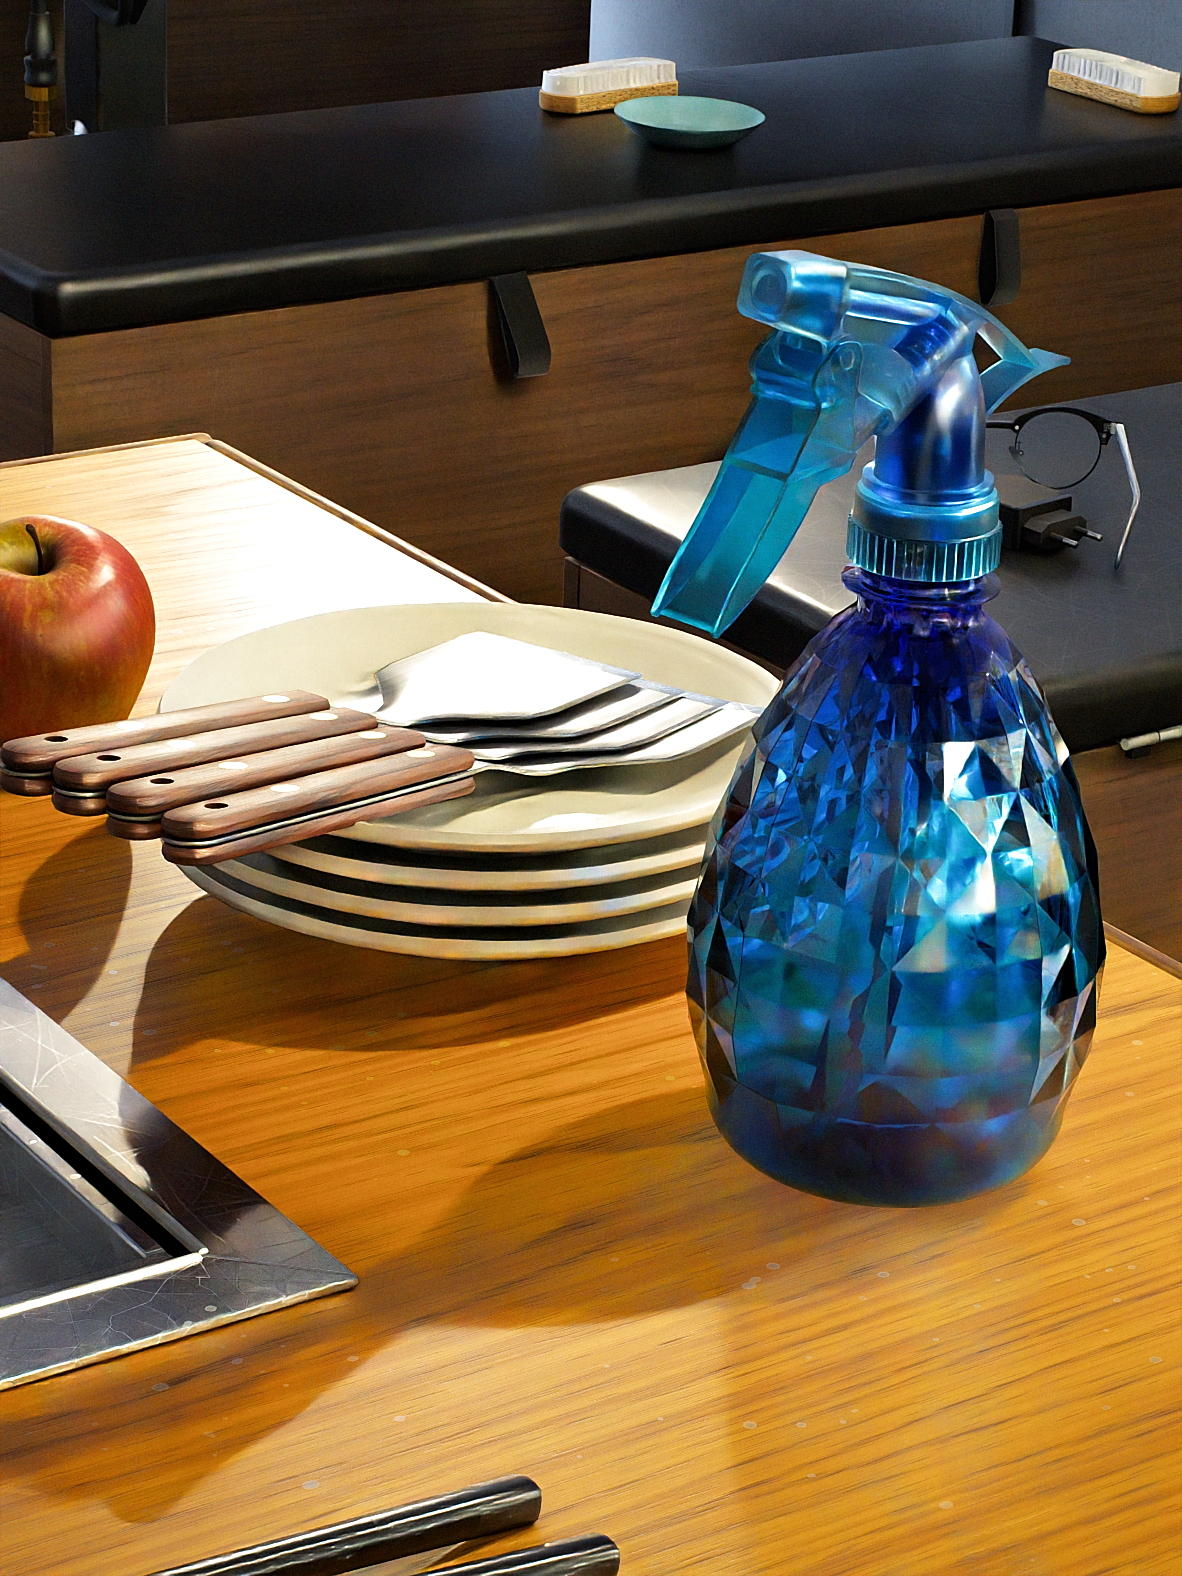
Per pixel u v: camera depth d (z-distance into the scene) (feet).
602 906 2.897
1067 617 6.515
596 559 7.045
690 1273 2.571
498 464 9.236
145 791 2.784
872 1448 2.376
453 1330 2.491
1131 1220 2.662
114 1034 2.877
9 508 4.028
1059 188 9.914
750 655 6.737
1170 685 6.375
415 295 8.939
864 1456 2.367
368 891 2.983
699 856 2.928
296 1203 2.643
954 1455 2.372
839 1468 2.353
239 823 2.777
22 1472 2.317
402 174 9.349
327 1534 2.195
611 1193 2.672
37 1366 2.413
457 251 8.932
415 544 9.178
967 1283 2.572
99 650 3.289
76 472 4.151
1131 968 3.051
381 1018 2.919
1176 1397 2.445
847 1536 2.284
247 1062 2.841
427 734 3.092
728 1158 2.727
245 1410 2.392
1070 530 6.816
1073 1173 2.724
